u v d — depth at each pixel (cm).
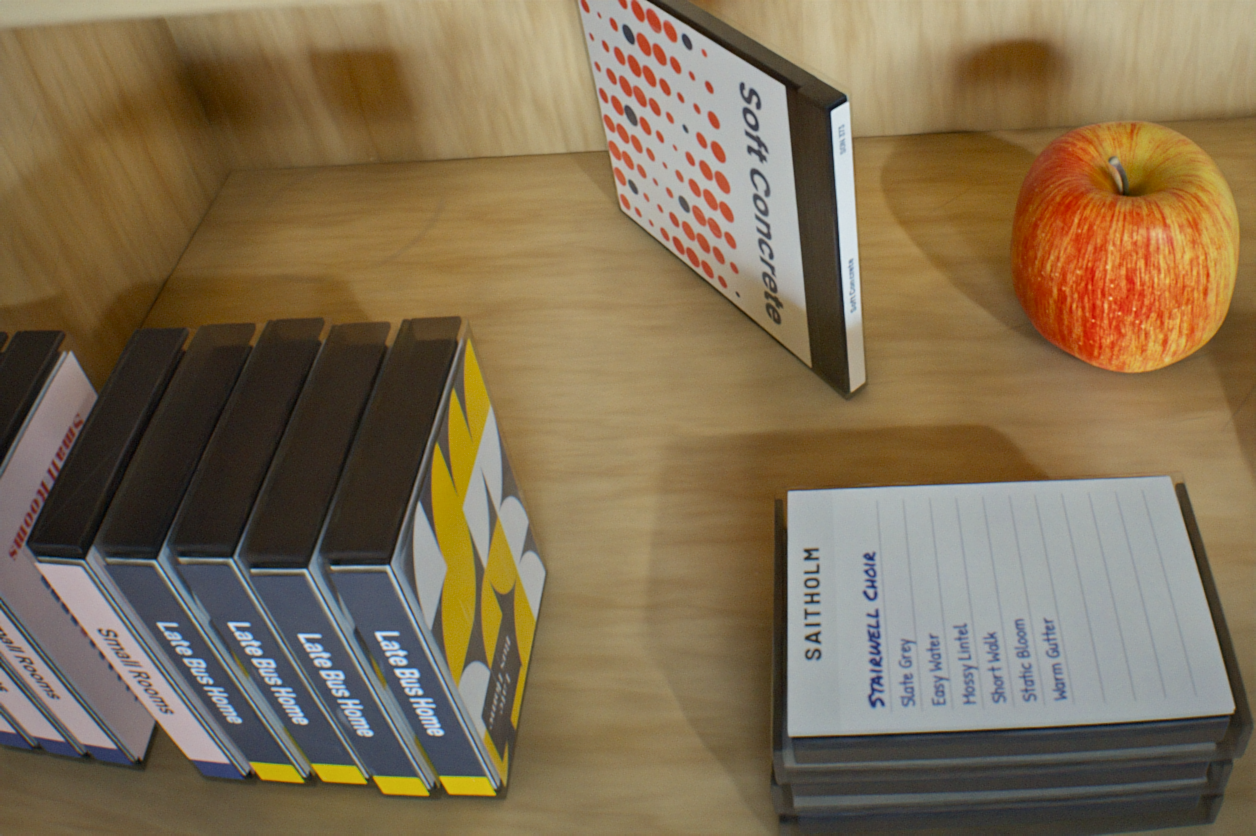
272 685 28.9
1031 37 50.0
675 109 41.9
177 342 30.9
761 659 34.3
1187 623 28.7
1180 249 37.7
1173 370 41.3
